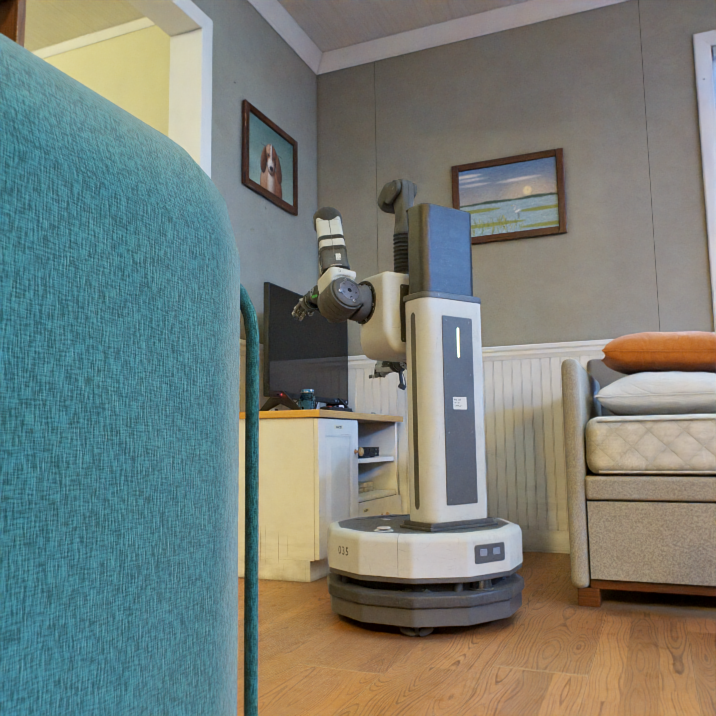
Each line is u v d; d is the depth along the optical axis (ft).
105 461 0.684
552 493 9.612
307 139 11.344
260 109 9.975
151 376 0.755
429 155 10.863
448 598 5.386
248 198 9.525
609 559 6.351
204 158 8.534
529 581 7.606
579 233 9.853
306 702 4.150
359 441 10.592
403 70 11.190
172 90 8.758
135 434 0.726
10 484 0.582
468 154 10.616
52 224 0.640
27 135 0.626
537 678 4.512
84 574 0.651
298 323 9.121
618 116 9.811
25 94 0.644
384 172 11.133
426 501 5.731
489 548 5.567
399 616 5.423
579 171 9.942
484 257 10.352
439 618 5.389
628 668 4.684
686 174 9.387
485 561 5.528
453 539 5.460
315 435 7.889
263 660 4.964
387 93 11.258
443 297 5.976
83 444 0.659
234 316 0.954
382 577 5.503
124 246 0.727
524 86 10.385
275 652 5.150
